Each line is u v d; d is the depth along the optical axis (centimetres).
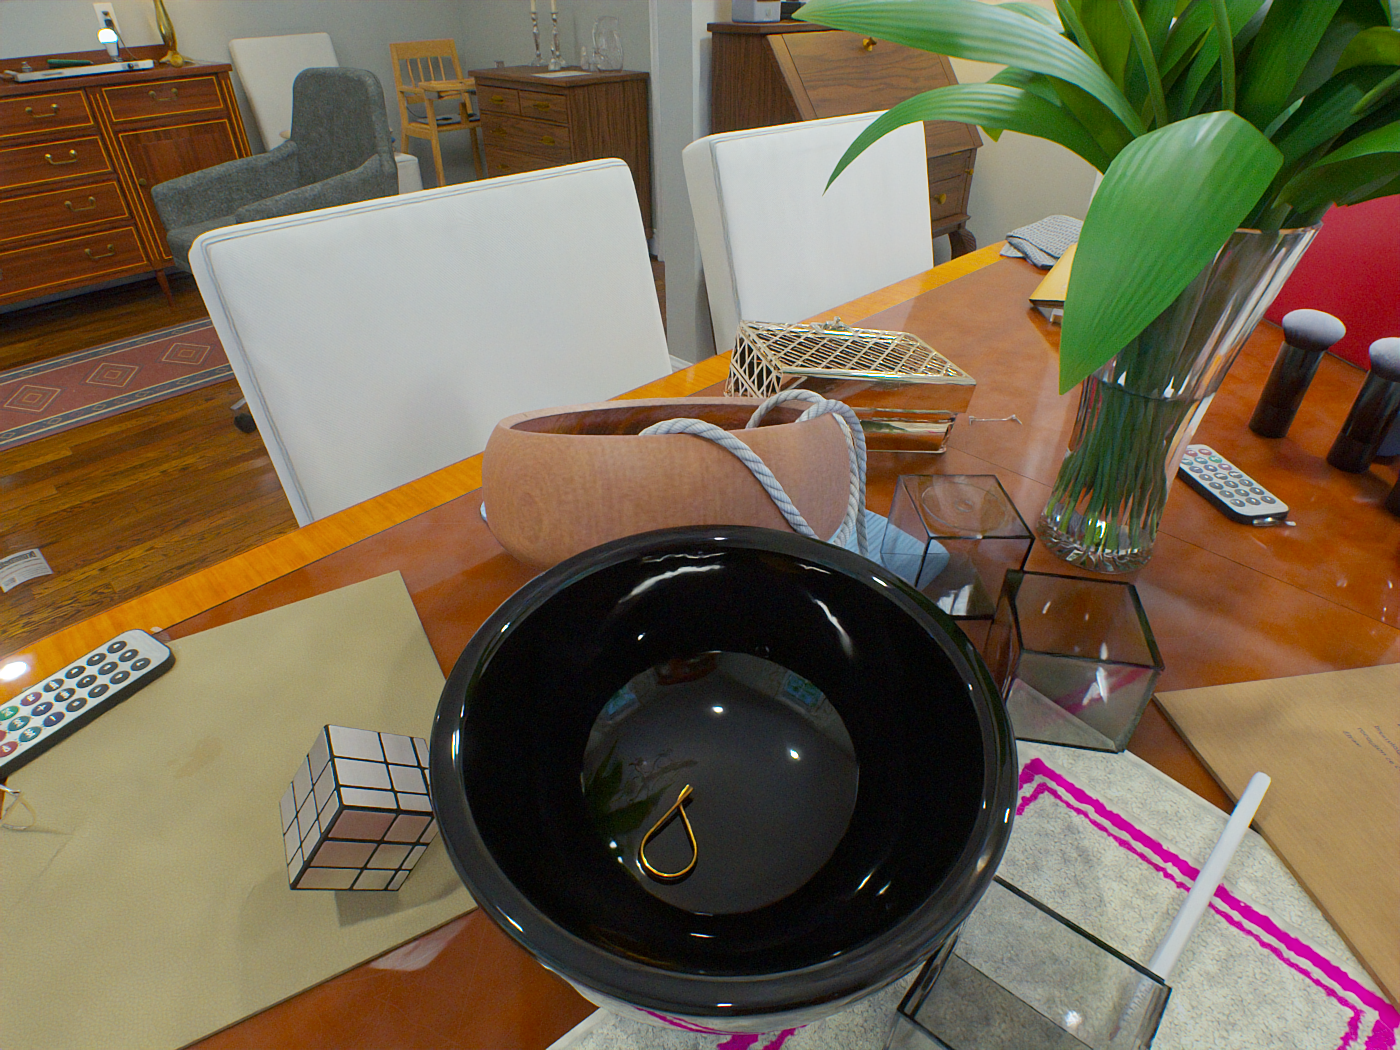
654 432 45.2
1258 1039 34.1
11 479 219.4
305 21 366.2
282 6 356.9
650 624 44.7
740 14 190.1
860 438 56.9
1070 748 47.7
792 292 112.6
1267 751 47.2
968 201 262.7
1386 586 60.7
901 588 39.9
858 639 42.4
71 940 37.9
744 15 189.2
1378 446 73.0
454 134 441.7
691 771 43.6
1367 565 62.9
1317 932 38.0
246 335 66.8
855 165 115.6
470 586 61.2
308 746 48.1
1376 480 73.7
